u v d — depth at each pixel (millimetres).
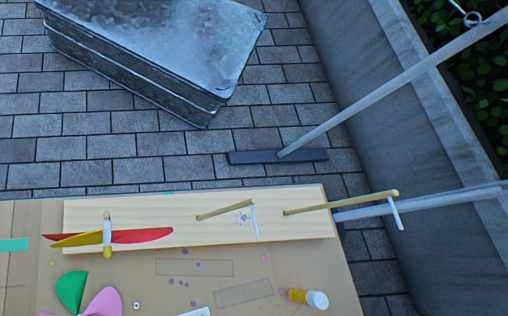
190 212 587
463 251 986
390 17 1206
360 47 1363
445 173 1032
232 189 651
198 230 574
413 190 1144
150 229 329
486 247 925
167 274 579
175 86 1264
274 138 1429
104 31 1246
